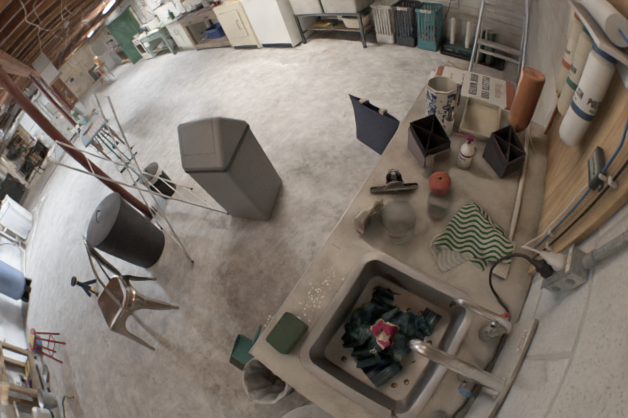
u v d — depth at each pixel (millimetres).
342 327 732
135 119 3780
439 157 727
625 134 177
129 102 4510
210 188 1607
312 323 616
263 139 2365
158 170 2114
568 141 372
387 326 651
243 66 3399
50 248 2848
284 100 2610
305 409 744
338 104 2349
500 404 313
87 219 2742
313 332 599
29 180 5954
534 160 654
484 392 395
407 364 627
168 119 3250
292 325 594
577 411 124
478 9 1942
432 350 305
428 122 726
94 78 9755
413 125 709
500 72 2094
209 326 1586
